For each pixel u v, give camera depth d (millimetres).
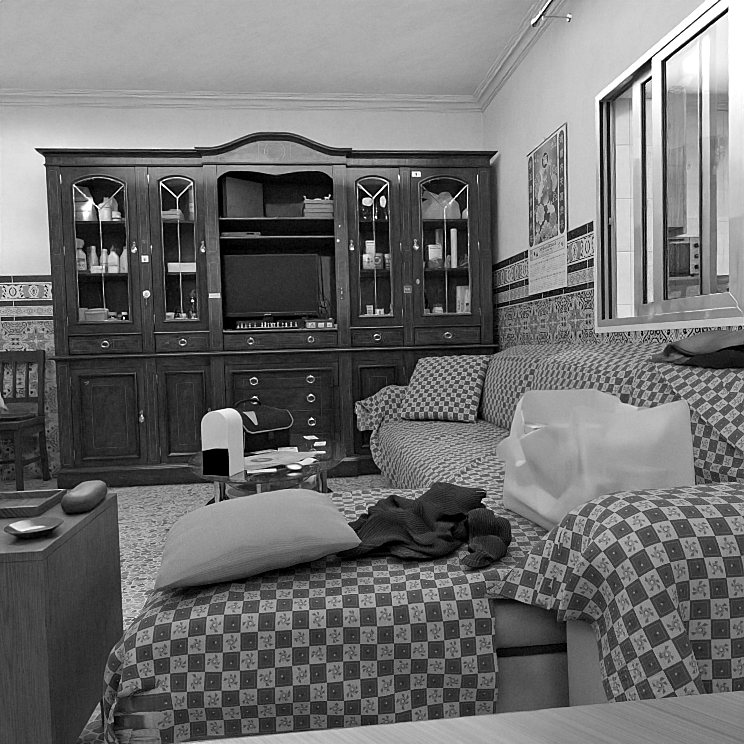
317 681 1084
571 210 3129
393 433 3361
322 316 4501
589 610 982
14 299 4276
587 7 2889
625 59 2572
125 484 4000
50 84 4082
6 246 4264
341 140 4475
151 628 1081
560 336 3292
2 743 1051
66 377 3951
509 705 1165
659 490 1069
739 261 1932
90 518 1278
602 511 1025
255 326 4090
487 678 1111
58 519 1175
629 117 2848
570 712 142
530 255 3673
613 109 2810
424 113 4530
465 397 3510
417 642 1105
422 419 3608
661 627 870
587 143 2933
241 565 1155
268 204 4426
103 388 3988
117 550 1450
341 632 1099
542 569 1089
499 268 4271
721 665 916
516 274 3937
